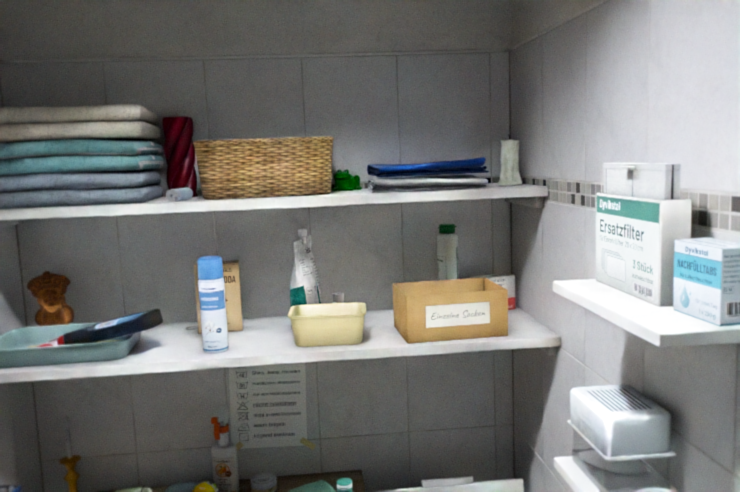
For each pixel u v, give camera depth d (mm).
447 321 1571
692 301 906
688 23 1011
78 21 1758
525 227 1801
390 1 1824
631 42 1184
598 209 1153
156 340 1685
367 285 1907
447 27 1847
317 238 1877
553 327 1631
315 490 1820
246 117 1818
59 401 1867
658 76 1100
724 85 932
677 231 958
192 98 1798
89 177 1543
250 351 1554
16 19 1744
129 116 1538
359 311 1665
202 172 1578
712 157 967
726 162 936
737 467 948
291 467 1953
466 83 1861
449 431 1985
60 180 1536
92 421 1882
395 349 1544
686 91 1024
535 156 1696
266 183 1595
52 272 1821
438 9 1839
